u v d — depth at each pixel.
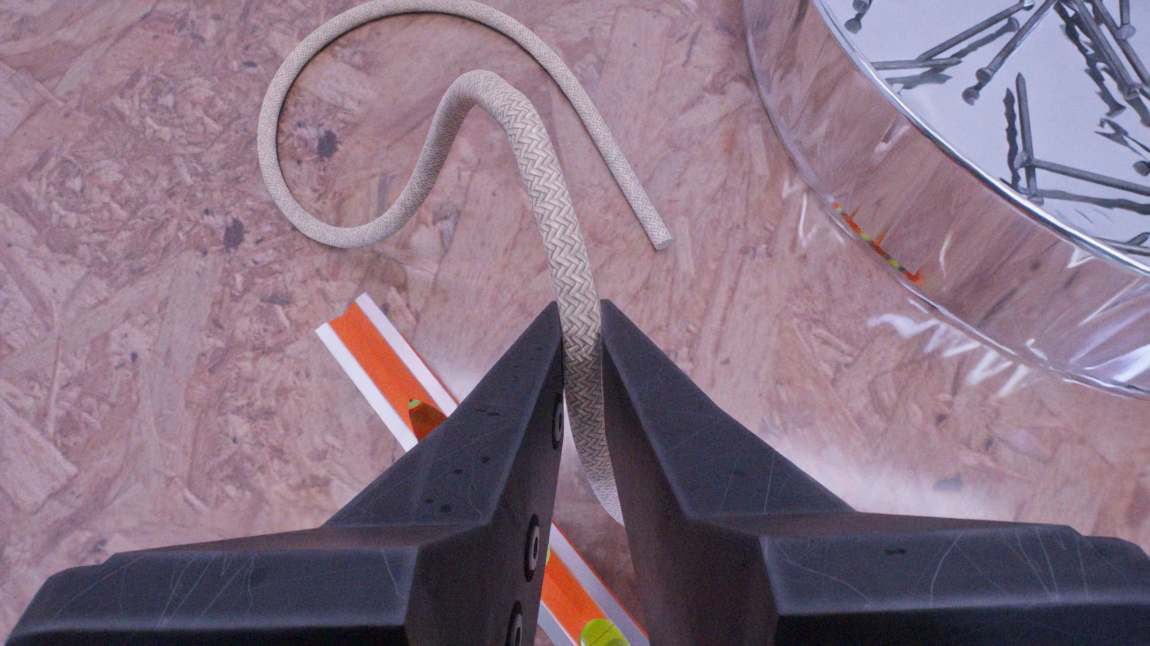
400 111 0.268
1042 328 0.205
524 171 0.117
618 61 0.268
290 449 0.230
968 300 0.216
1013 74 0.249
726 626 0.063
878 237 0.227
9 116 0.282
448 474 0.081
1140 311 0.178
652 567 0.093
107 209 0.264
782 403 0.223
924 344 0.225
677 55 0.267
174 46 0.287
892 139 0.194
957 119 0.245
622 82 0.265
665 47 0.268
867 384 0.223
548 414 0.105
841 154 0.219
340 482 0.226
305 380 0.237
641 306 0.236
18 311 0.254
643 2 0.275
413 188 0.196
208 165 0.267
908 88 0.250
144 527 0.226
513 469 0.083
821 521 0.063
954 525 0.055
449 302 0.242
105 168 0.270
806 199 0.244
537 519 0.099
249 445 0.232
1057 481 0.209
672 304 0.236
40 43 0.293
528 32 0.267
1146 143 0.237
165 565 0.052
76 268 0.257
